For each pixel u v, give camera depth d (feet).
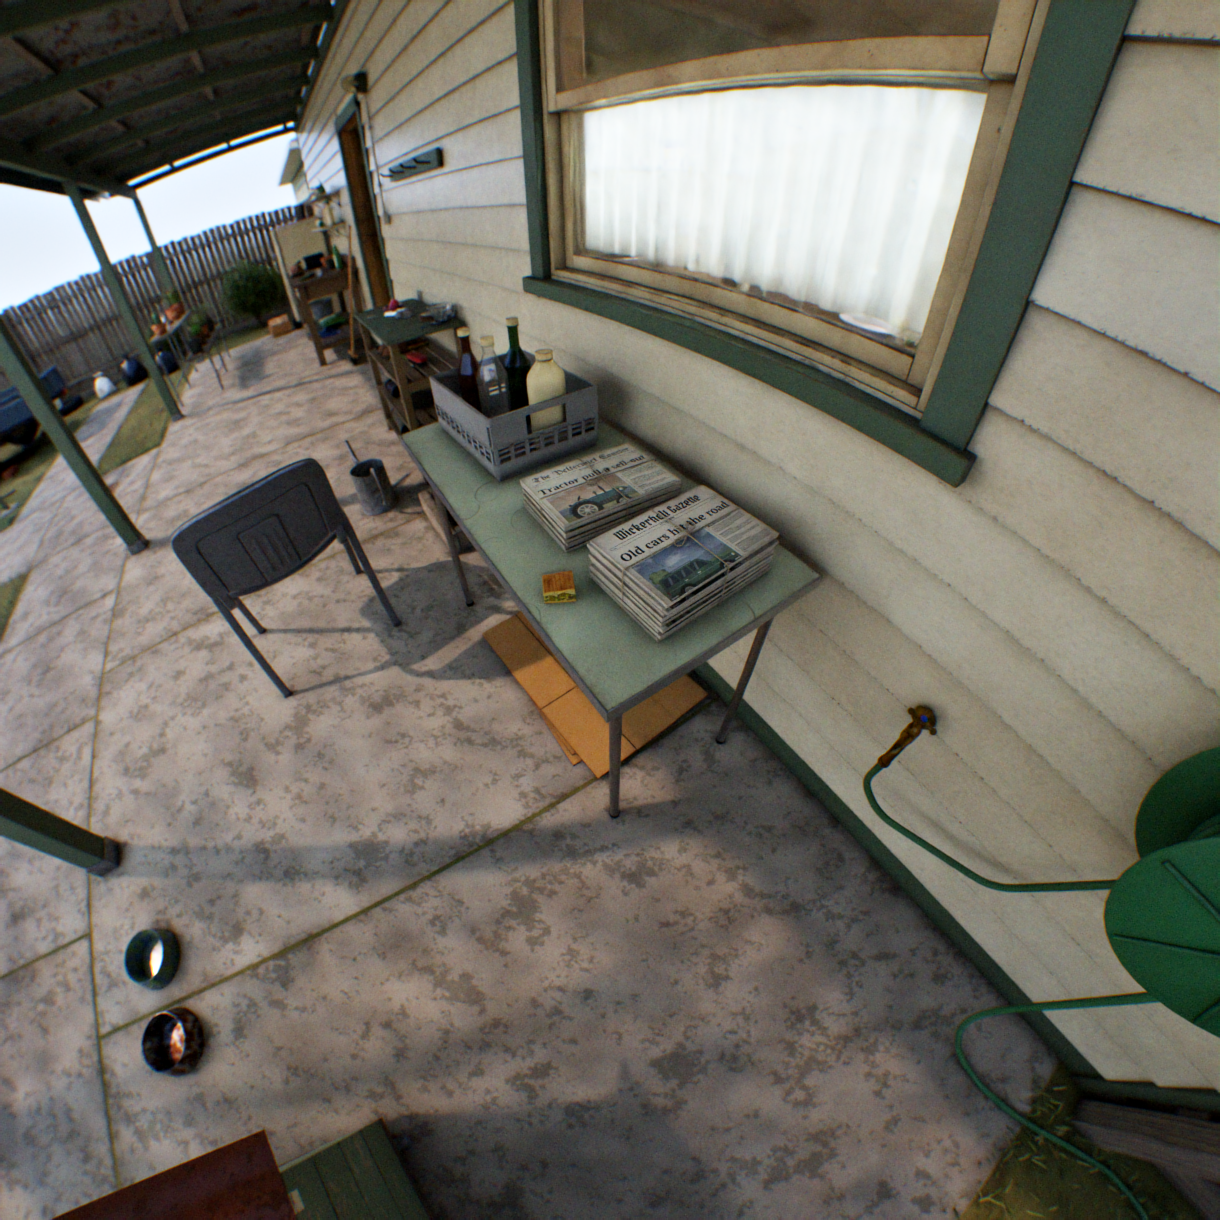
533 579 2.932
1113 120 0.779
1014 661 2.121
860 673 3.223
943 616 2.435
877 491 2.488
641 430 4.157
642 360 3.697
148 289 15.612
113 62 3.598
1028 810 2.260
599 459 3.420
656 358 3.555
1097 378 1.277
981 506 1.963
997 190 1.193
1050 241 1.165
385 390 8.465
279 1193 1.136
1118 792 1.714
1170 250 0.858
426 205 5.698
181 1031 2.568
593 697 2.382
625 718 4.902
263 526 3.663
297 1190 1.212
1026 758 2.215
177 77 5.297
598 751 4.654
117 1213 0.770
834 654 3.379
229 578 3.751
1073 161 0.929
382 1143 2.138
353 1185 1.638
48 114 4.143
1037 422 1.558
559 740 4.796
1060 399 1.437
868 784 2.961
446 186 4.963
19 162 4.110
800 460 2.862
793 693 3.973
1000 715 2.272
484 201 4.380
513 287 4.798
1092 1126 1.825
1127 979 1.767
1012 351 1.524
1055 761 2.019
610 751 3.175
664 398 3.677
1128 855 1.719
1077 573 1.647
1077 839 1.991
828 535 2.955
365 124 6.357
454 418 3.803
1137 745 1.570
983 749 2.465
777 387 2.600
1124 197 0.893
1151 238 0.889
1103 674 1.671
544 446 3.844
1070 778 1.953
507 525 3.290
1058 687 1.928
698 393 3.354
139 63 3.832
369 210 9.688
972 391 1.732
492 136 3.659
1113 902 1.221
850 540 2.823
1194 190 0.707
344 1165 1.712
